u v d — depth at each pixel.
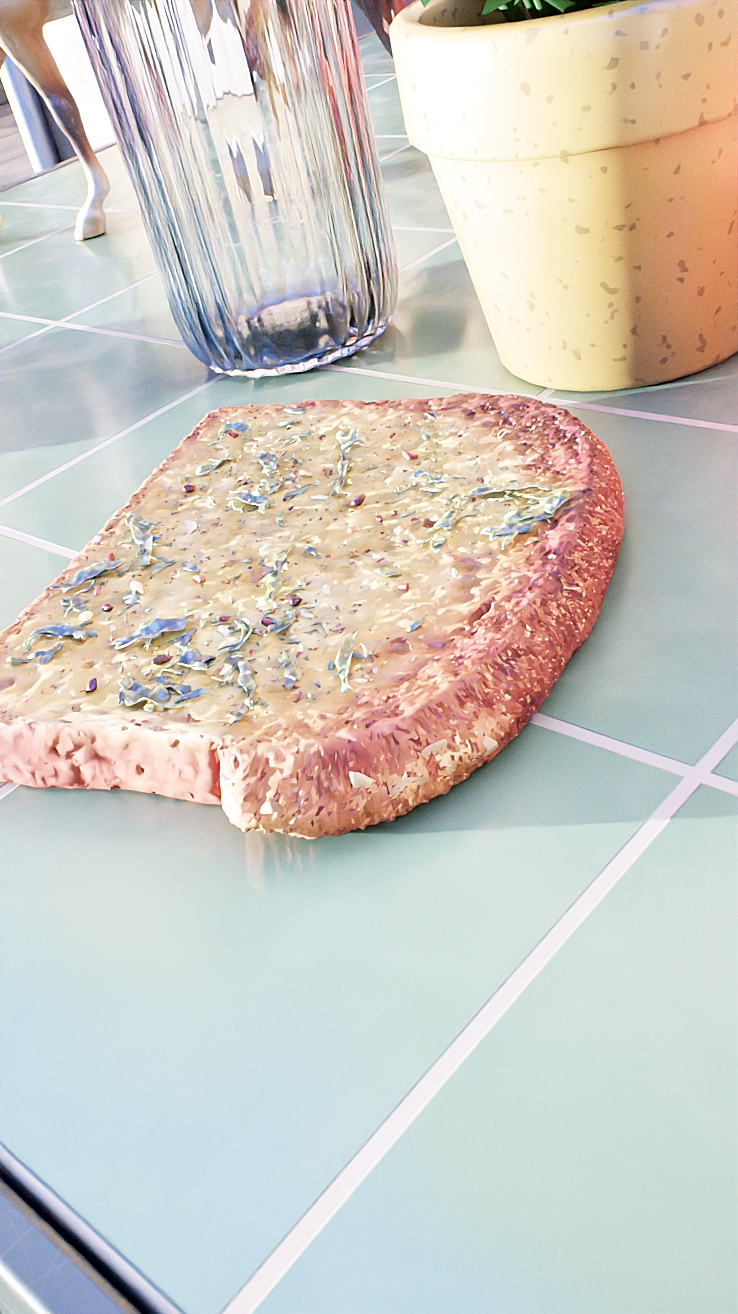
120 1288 0.141
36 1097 0.158
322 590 0.218
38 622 0.229
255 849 0.187
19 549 0.285
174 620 0.218
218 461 0.270
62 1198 0.145
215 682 0.202
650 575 0.224
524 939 0.162
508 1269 0.128
